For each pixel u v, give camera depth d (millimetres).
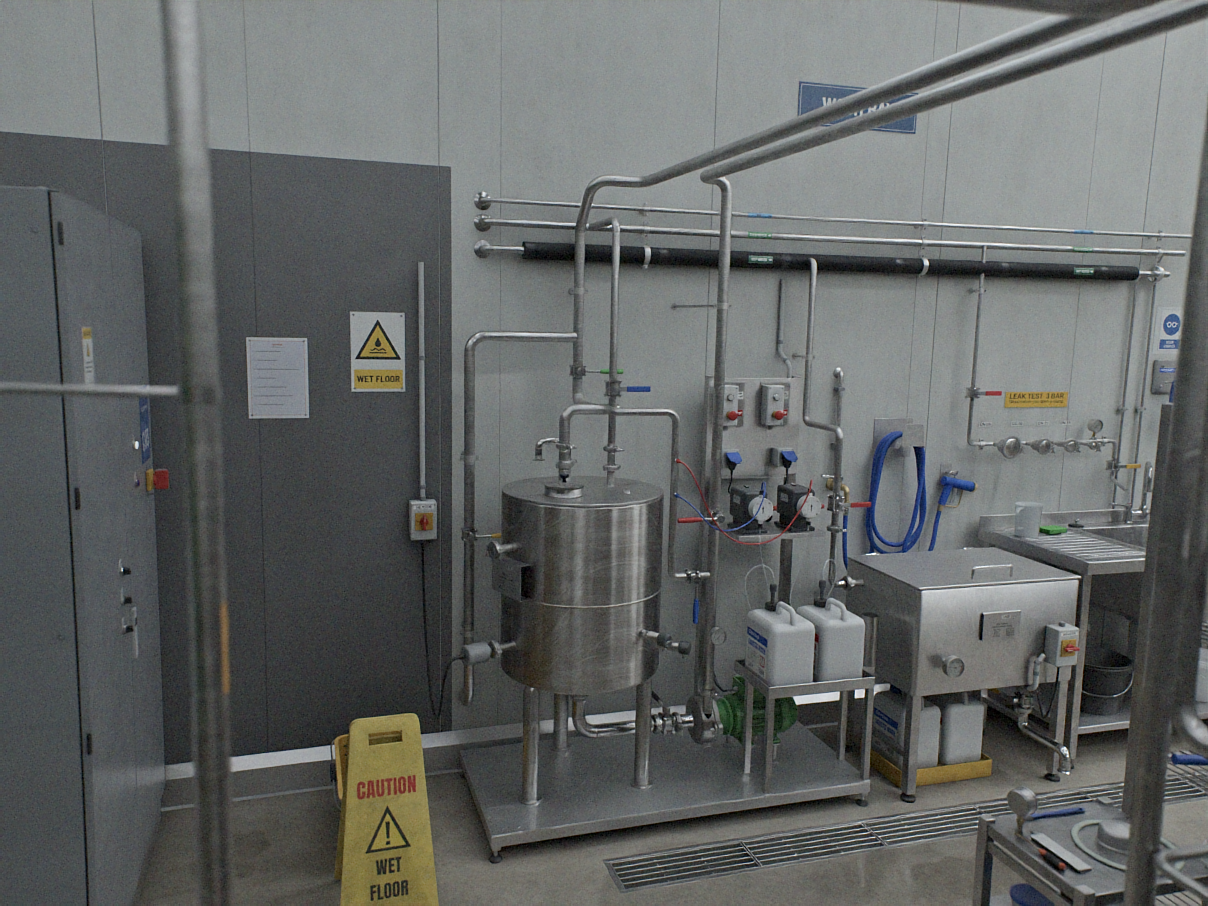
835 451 3827
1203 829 3604
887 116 2308
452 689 3890
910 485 4425
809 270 4112
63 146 3214
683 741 3974
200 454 1079
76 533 2249
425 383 3682
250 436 3517
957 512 4526
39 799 2308
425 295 3635
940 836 3522
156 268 3347
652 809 3423
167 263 3355
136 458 3032
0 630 2230
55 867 2341
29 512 2213
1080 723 4072
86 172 3244
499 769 3698
